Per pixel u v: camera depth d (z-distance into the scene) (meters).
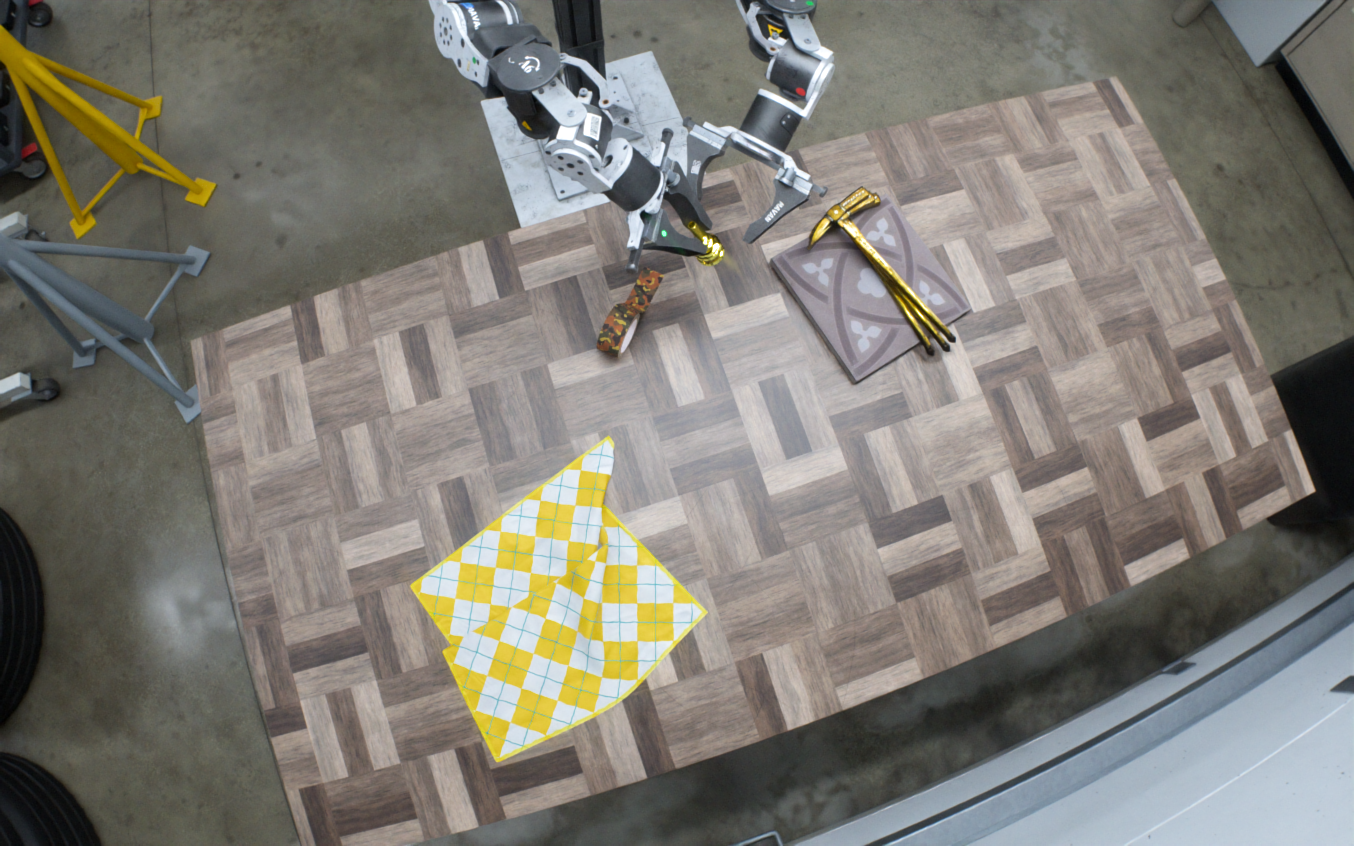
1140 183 1.060
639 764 0.882
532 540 0.944
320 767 0.880
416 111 2.012
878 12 2.082
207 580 1.721
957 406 0.980
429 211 1.938
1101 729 1.453
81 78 1.676
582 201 1.417
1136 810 1.058
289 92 2.039
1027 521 0.943
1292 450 0.959
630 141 1.436
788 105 0.783
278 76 2.054
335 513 0.955
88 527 1.751
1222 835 0.866
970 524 0.944
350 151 1.986
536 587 0.931
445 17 0.766
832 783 1.606
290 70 2.058
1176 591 1.687
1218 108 2.018
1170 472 0.955
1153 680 1.579
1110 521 0.941
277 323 1.017
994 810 1.248
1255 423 0.969
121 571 1.725
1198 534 0.934
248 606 0.927
